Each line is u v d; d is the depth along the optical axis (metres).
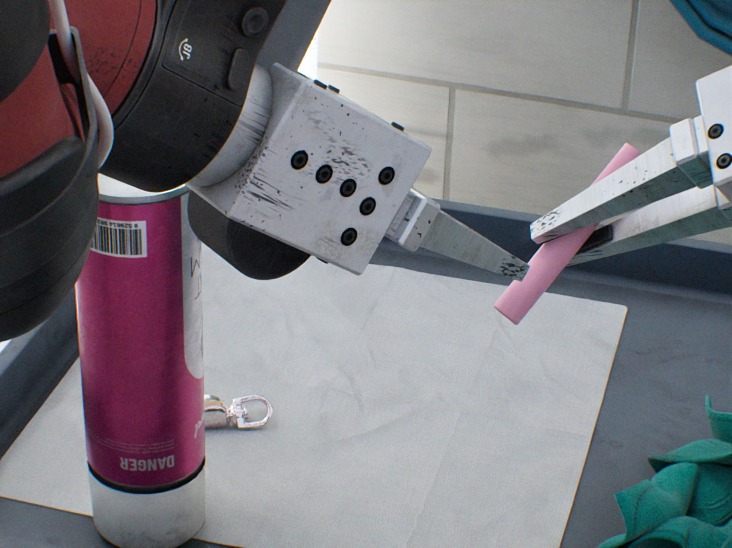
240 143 0.673
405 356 1.114
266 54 0.685
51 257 0.489
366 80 2.019
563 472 1.008
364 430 1.039
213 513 0.961
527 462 1.016
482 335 1.140
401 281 1.197
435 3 1.946
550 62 1.939
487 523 0.963
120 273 0.835
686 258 1.188
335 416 1.050
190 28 0.633
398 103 2.021
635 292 1.199
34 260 0.482
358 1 1.973
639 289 1.203
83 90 0.523
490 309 1.170
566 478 1.003
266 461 1.006
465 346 1.127
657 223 0.831
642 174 0.801
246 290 1.179
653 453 1.029
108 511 0.915
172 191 0.821
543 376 1.099
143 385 0.867
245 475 0.994
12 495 0.966
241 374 1.086
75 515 0.955
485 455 1.021
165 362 0.865
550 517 0.969
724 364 1.120
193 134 0.646
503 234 1.217
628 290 1.201
